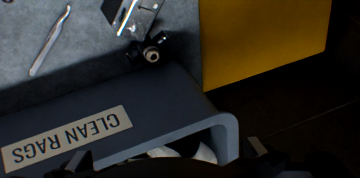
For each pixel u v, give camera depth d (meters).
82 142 0.550
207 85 1.088
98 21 0.585
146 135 0.552
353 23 1.107
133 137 0.552
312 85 1.183
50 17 0.553
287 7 1.054
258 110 1.121
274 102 1.140
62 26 0.557
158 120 0.570
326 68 1.234
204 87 1.087
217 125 0.605
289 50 1.140
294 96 1.153
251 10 1.013
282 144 1.031
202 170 0.113
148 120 0.572
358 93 1.149
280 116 1.101
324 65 1.244
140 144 0.526
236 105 1.139
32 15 0.541
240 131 1.070
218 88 1.192
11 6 0.523
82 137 0.557
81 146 0.547
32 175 0.517
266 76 1.220
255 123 1.087
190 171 0.110
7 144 0.558
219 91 1.183
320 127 1.065
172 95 0.603
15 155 0.542
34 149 0.547
